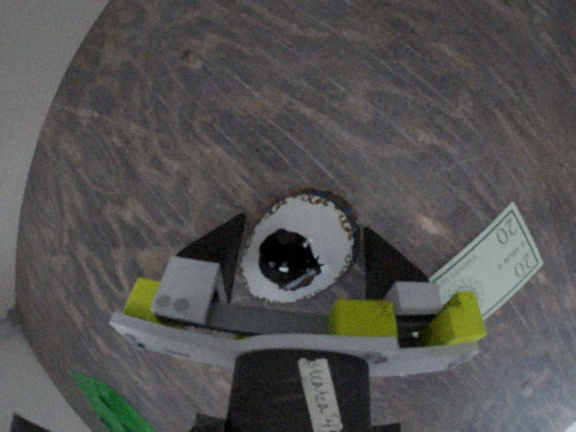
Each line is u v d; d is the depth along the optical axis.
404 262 0.135
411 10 0.150
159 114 0.215
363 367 0.080
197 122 0.205
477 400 0.165
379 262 0.134
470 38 0.141
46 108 0.269
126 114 0.226
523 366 0.151
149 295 0.104
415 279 0.122
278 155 0.191
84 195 0.256
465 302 0.096
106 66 0.231
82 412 0.384
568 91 0.117
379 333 0.081
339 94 0.175
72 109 0.254
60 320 0.320
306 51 0.176
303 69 0.179
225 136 0.200
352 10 0.163
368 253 0.156
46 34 0.184
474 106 0.149
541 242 0.143
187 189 0.214
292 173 0.190
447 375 0.173
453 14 0.141
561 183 0.132
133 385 0.279
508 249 0.152
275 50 0.182
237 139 0.198
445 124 0.158
